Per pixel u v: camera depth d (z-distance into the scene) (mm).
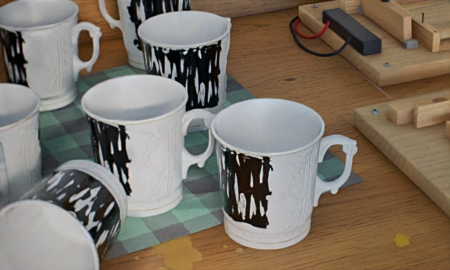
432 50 1044
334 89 1009
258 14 1188
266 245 761
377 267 742
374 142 903
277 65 1059
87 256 740
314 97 993
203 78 900
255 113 785
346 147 753
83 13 1097
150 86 823
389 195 832
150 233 779
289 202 743
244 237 762
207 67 897
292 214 751
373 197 829
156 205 798
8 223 699
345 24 1071
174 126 774
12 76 951
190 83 898
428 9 1132
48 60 938
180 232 781
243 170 726
